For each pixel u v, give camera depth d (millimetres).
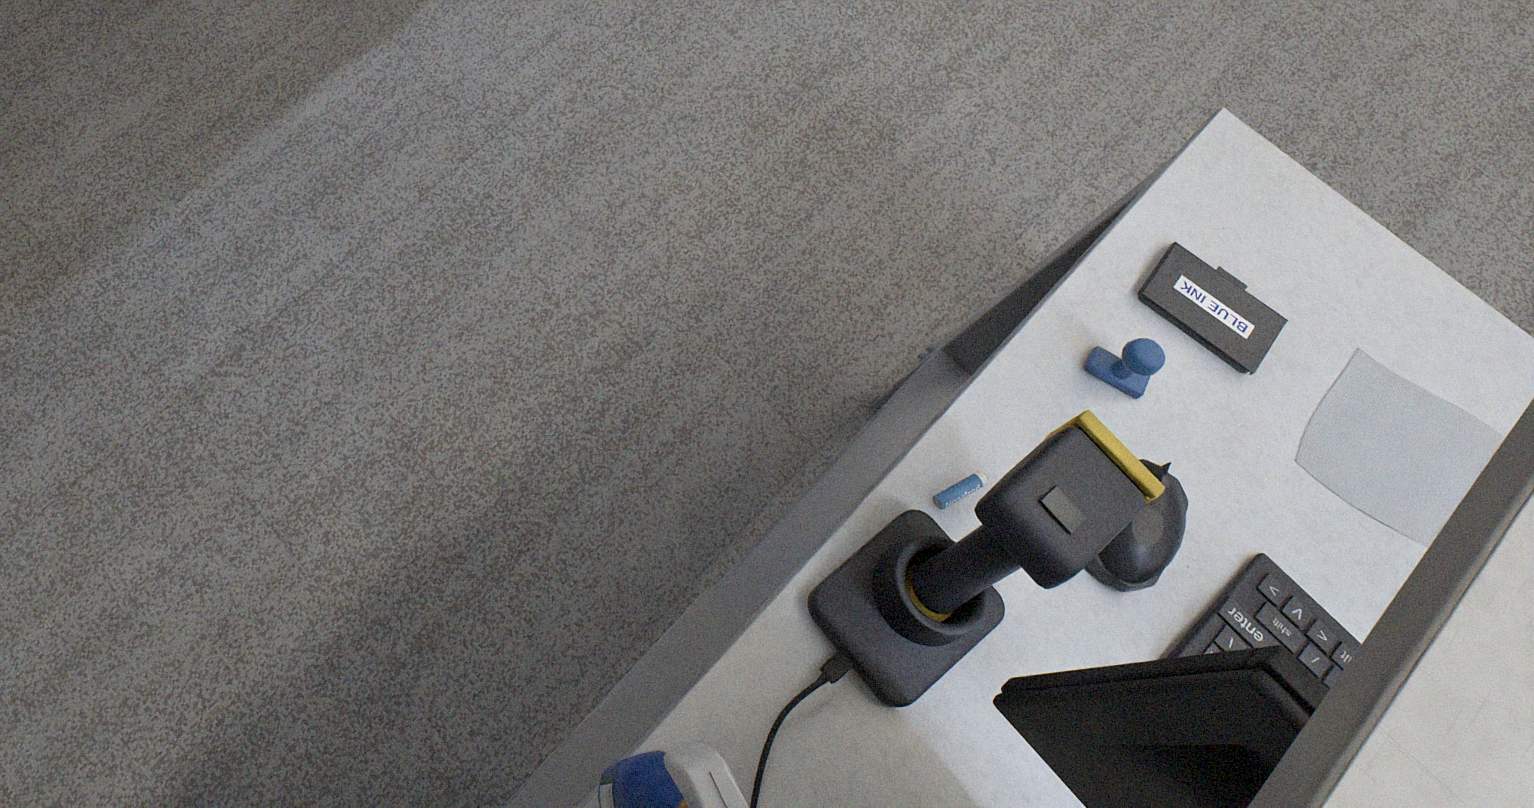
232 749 1672
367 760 1667
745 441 1863
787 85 2141
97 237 2008
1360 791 227
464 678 1713
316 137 2092
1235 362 1077
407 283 1974
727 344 1931
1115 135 2100
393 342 1930
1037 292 1452
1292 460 1048
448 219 2025
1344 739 233
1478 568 246
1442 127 2110
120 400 1887
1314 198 1158
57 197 2040
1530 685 236
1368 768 229
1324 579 1004
